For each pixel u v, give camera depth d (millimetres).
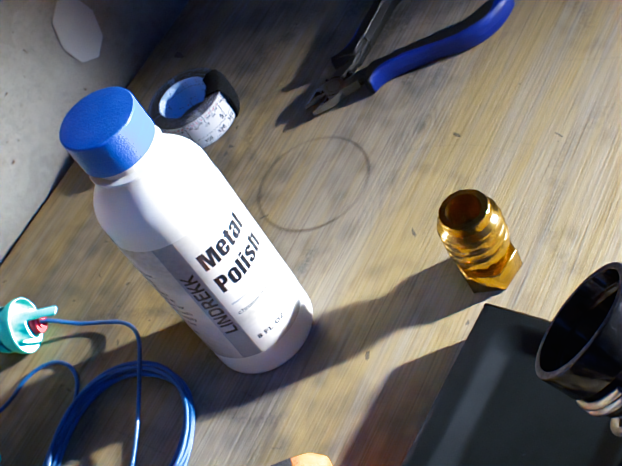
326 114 614
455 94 588
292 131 616
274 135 619
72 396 549
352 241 547
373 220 551
